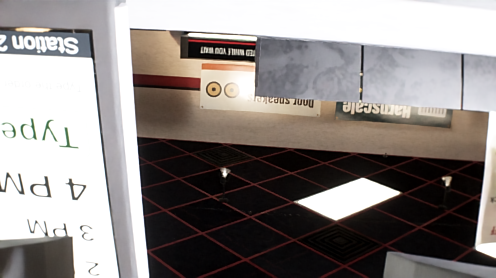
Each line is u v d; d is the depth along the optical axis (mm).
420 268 79
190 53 7280
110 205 372
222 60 7280
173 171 6944
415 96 543
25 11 305
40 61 320
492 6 515
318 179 6948
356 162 7579
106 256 397
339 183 6859
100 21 306
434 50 507
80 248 395
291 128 7912
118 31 310
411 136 7826
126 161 356
